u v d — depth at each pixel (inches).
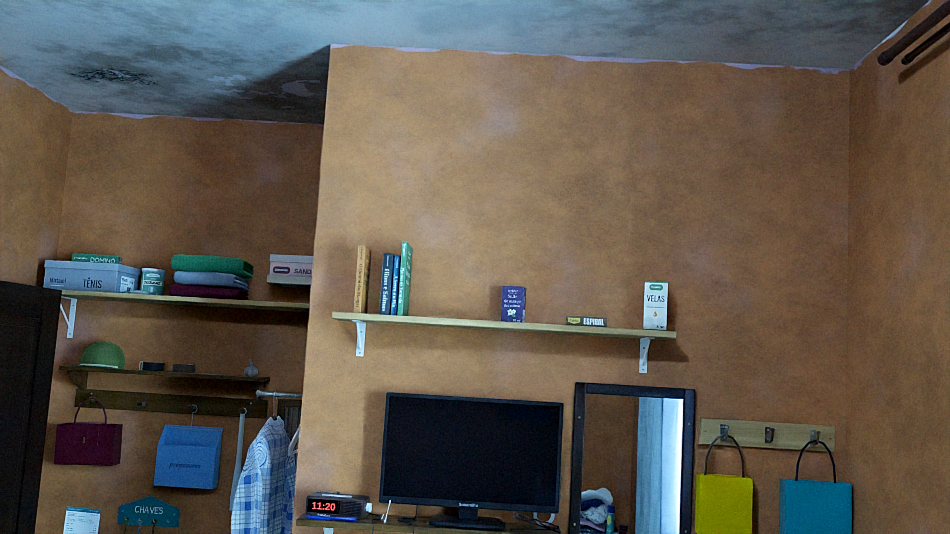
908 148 100.65
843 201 117.31
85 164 162.29
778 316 115.72
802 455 113.59
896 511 98.62
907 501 96.18
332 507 108.65
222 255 159.78
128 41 125.26
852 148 116.93
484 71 120.43
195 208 160.89
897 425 99.55
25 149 148.00
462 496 109.76
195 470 152.08
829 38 109.53
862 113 114.27
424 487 109.99
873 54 111.84
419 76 120.54
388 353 116.24
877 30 106.28
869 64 112.92
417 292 117.10
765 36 110.09
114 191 161.58
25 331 139.95
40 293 142.87
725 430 113.43
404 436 110.77
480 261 117.40
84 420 156.85
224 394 156.86
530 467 110.00
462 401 111.12
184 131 162.62
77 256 153.48
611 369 115.38
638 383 115.10
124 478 155.52
